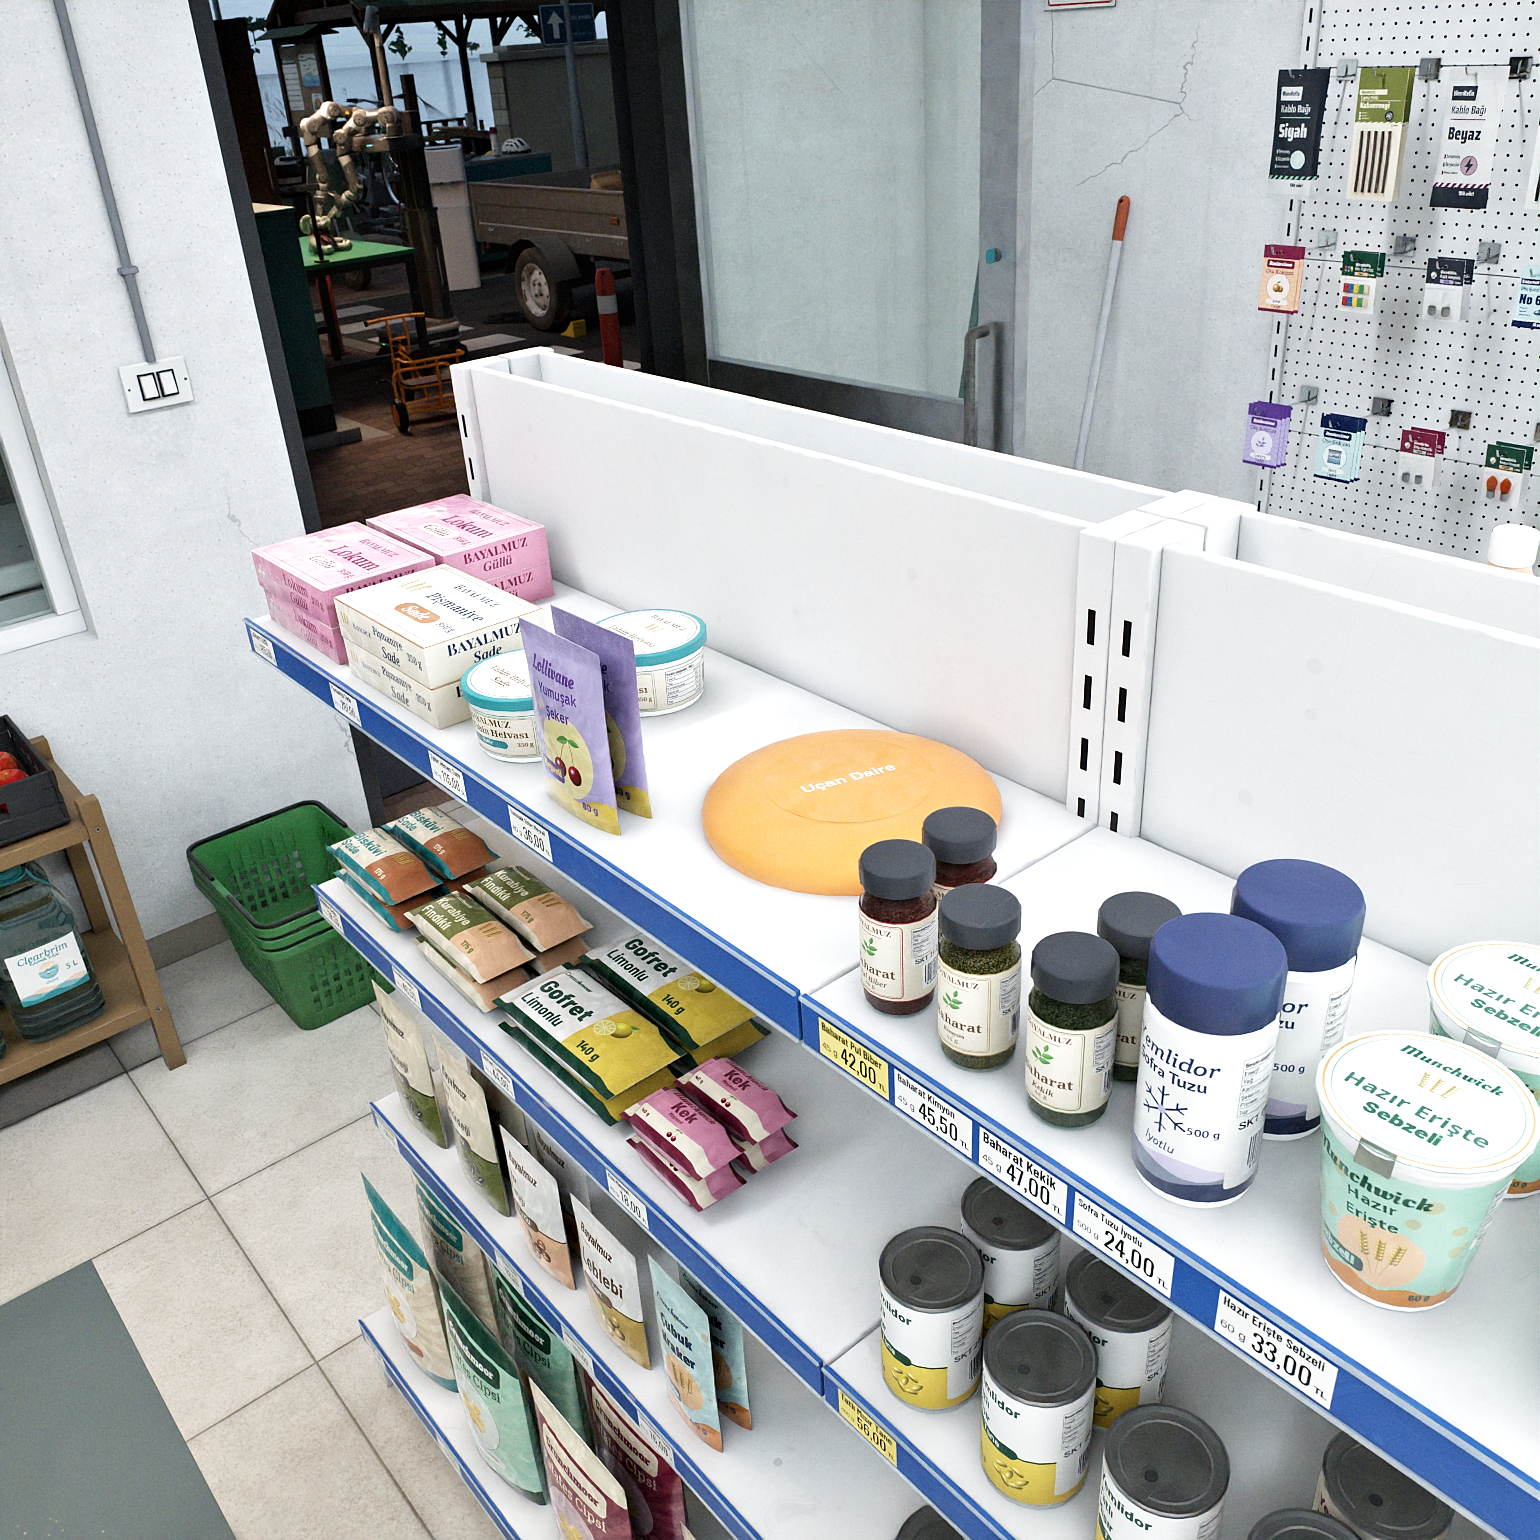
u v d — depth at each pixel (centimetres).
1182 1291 66.7
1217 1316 65.1
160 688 276.3
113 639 267.1
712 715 121.3
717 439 122.4
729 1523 129.8
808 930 91.7
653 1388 140.8
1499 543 103.2
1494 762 76.9
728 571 128.2
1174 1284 66.9
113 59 234.5
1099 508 103.5
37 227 235.6
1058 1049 71.1
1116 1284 93.9
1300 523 91.8
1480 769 77.7
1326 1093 60.4
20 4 223.2
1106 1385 93.3
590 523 144.7
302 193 1161.4
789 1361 105.7
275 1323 210.8
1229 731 90.4
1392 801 82.8
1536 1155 65.4
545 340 897.0
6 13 222.4
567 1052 126.4
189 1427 195.2
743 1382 132.5
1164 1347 92.8
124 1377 203.1
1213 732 91.4
